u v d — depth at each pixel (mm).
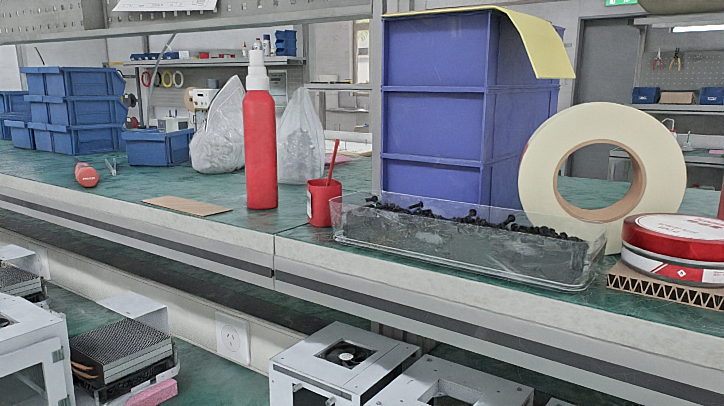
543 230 442
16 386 818
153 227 708
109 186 837
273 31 4944
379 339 749
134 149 1024
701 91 3951
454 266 479
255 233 596
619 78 6883
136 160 1029
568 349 410
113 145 1235
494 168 580
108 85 1206
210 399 886
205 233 649
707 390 360
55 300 1284
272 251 586
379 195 776
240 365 991
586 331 401
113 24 1174
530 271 440
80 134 1176
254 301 1012
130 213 737
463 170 580
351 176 930
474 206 581
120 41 6354
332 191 596
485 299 445
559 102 7167
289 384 682
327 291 545
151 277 1136
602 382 400
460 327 461
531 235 465
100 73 1193
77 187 828
